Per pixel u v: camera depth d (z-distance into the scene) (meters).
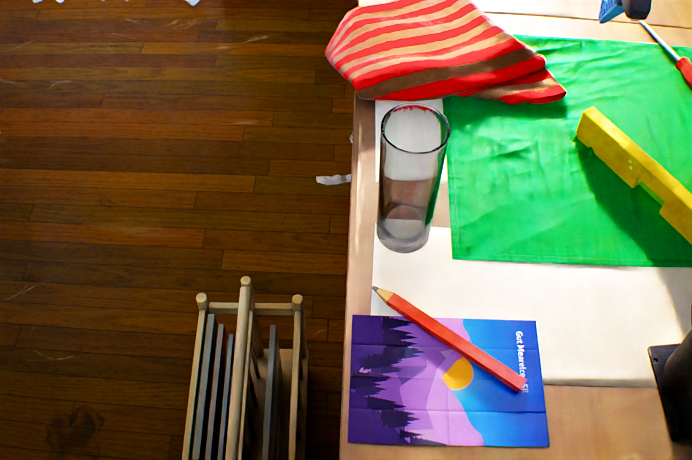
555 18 0.972
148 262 1.681
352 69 0.867
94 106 1.987
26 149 1.890
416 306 0.701
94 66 2.088
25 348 1.540
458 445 0.618
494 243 0.745
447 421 0.631
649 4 0.723
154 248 1.705
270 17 2.223
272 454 1.222
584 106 0.867
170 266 1.676
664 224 0.762
